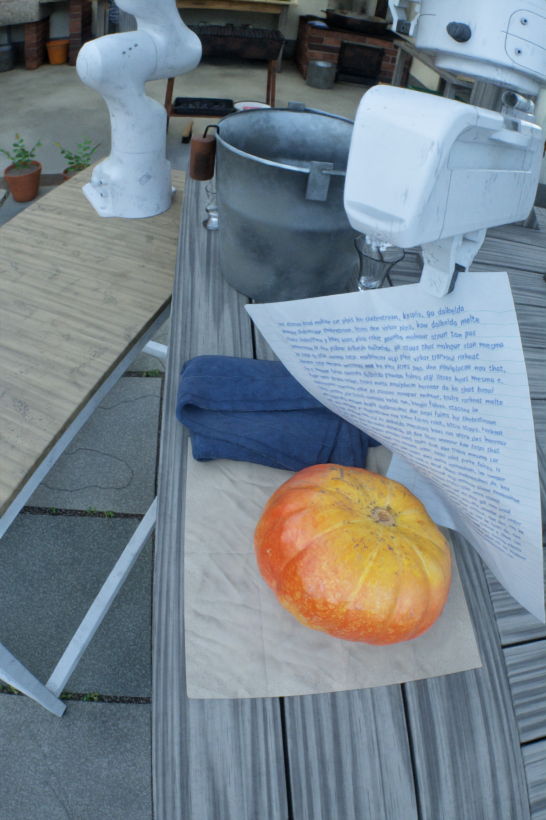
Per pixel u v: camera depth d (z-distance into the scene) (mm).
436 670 463
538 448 641
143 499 1468
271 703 435
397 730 423
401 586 401
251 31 2690
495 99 861
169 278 939
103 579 1300
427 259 314
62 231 1019
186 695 432
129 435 1606
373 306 383
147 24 821
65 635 1186
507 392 339
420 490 594
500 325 318
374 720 429
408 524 455
